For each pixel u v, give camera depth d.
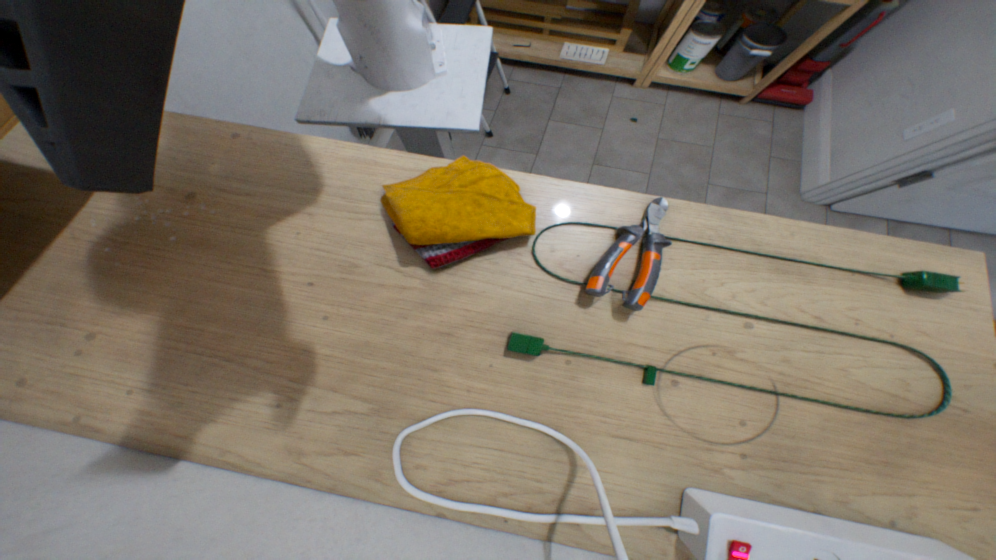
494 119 1.436
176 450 0.256
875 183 1.115
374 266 0.304
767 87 1.426
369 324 0.288
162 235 0.310
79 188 0.058
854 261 0.313
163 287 0.295
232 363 0.276
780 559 0.211
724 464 0.259
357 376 0.275
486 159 1.373
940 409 0.269
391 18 0.390
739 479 0.256
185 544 0.184
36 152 0.336
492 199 0.276
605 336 0.288
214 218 0.316
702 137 1.423
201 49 0.611
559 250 0.312
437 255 0.284
